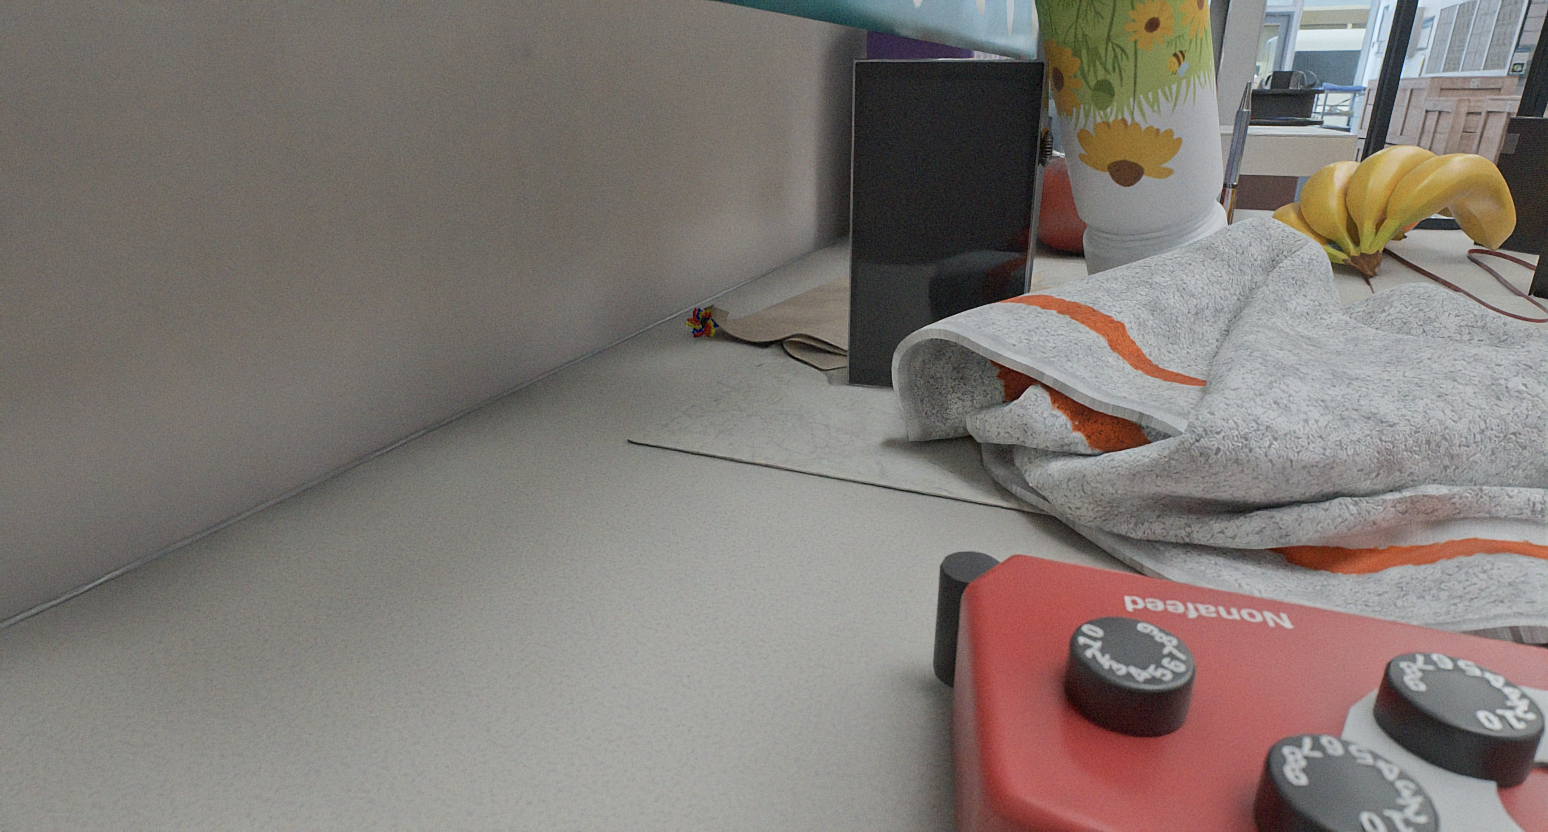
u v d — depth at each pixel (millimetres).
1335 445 219
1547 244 547
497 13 347
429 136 323
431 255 332
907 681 197
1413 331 306
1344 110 11862
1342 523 224
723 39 524
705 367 415
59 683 195
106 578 236
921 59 332
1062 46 325
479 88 344
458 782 167
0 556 216
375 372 315
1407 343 261
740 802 163
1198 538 238
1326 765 109
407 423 332
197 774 169
